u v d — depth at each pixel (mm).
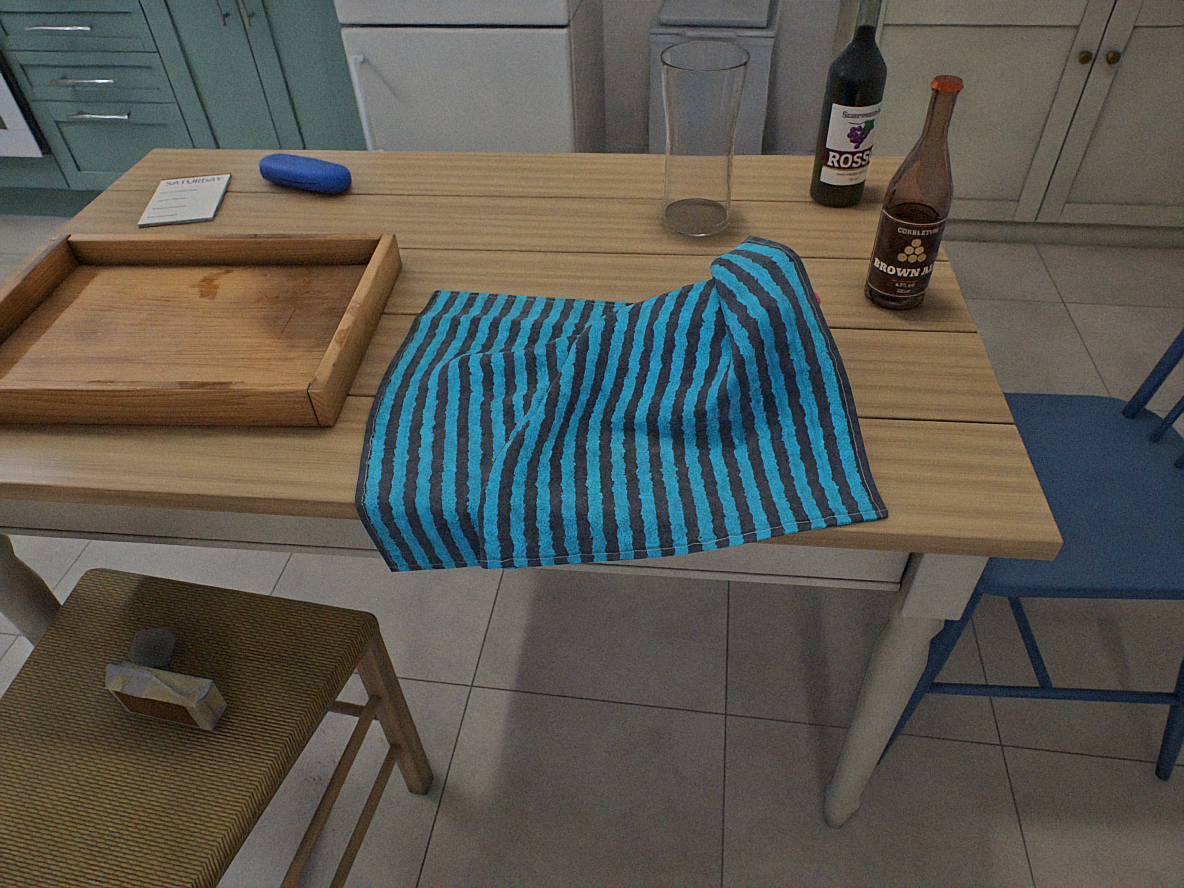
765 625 1528
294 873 945
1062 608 1532
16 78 2428
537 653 1501
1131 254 2430
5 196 2803
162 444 837
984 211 2425
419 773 1268
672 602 1573
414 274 1063
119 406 842
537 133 2216
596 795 1306
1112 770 1306
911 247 903
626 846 1247
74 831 849
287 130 2419
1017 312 2234
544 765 1345
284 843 1268
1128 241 2442
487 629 1543
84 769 898
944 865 1212
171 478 800
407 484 775
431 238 1131
